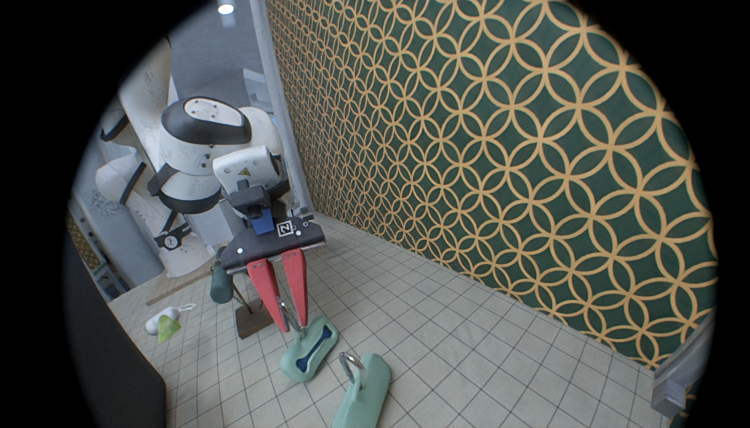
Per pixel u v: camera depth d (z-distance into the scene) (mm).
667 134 93
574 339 232
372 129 386
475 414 188
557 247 225
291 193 265
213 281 231
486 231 301
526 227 248
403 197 415
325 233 650
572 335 237
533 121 181
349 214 648
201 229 1353
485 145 238
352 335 297
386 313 326
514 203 246
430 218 383
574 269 218
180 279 513
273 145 257
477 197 286
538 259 253
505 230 275
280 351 285
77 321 103
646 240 142
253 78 2368
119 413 111
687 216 103
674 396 117
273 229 236
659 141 101
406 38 227
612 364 190
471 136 246
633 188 135
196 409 210
